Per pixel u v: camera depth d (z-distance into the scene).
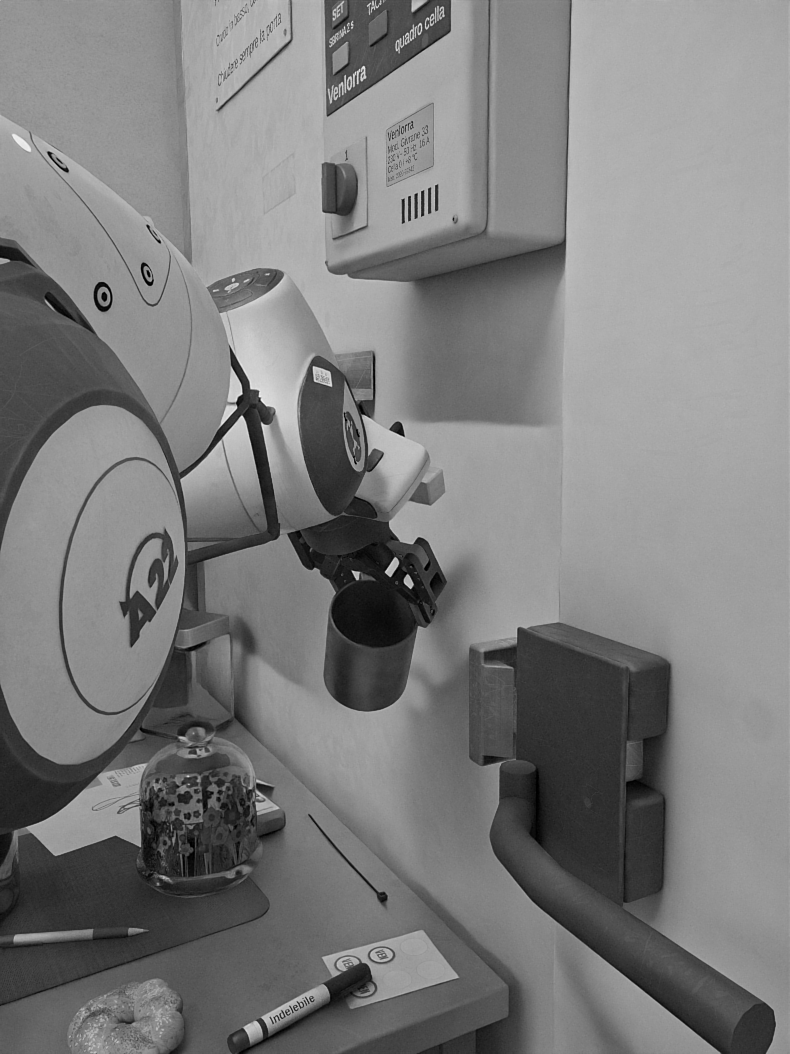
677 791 0.485
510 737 0.571
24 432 0.144
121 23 1.482
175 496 0.186
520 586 0.749
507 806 0.516
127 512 0.161
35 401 0.148
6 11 1.403
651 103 0.467
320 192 1.044
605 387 0.511
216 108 1.335
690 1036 0.491
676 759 0.484
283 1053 0.694
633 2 0.473
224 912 0.879
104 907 0.891
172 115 1.535
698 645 0.464
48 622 0.145
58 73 1.446
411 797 0.951
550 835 0.532
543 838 0.538
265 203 1.201
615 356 0.502
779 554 0.417
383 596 0.833
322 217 1.044
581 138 0.515
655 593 0.488
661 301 0.470
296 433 0.522
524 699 0.545
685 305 0.456
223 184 1.347
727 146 0.427
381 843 1.024
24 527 0.142
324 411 0.536
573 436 0.539
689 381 0.457
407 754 0.952
